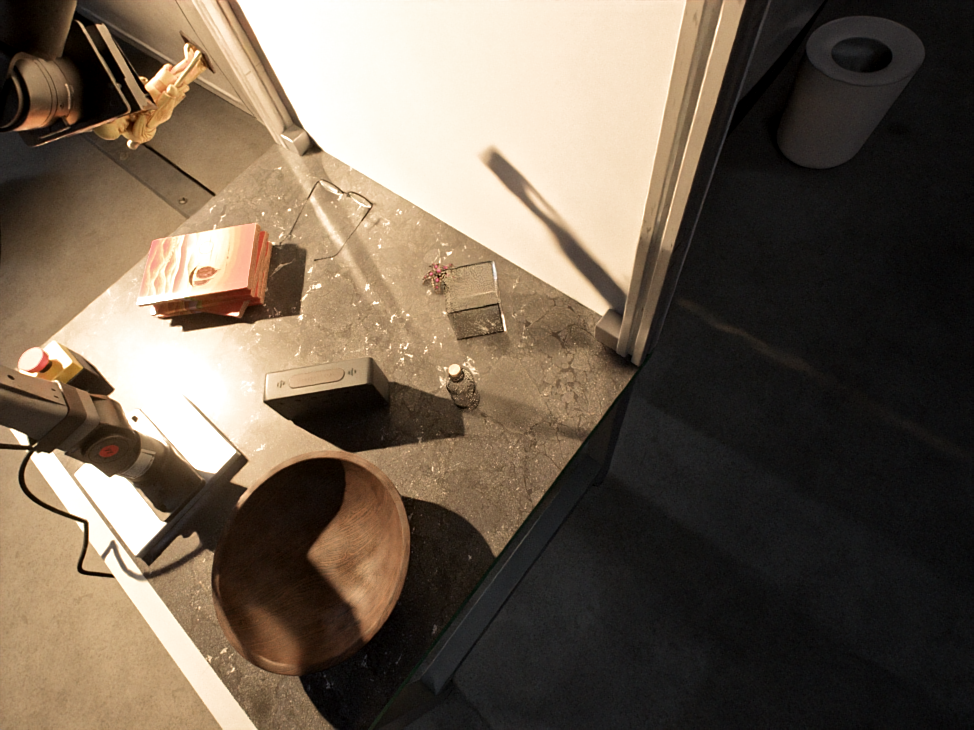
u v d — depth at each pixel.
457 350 0.780
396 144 0.796
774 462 1.323
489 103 0.580
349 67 0.720
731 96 0.375
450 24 0.528
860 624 1.152
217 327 0.865
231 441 0.770
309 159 1.009
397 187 0.912
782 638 1.162
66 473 0.791
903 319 1.434
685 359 1.476
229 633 0.587
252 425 0.776
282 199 0.972
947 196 1.578
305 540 0.678
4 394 0.520
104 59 0.466
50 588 1.459
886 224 1.567
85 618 1.408
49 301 1.936
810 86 1.481
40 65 0.401
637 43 0.408
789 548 1.236
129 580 0.705
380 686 0.605
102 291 1.919
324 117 0.897
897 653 1.120
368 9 0.598
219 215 0.979
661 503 1.320
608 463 1.222
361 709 0.597
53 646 1.389
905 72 1.383
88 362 0.873
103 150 2.160
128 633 1.375
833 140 1.554
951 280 1.462
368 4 0.591
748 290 1.540
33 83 0.387
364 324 0.825
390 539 0.639
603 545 1.298
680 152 0.420
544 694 1.182
